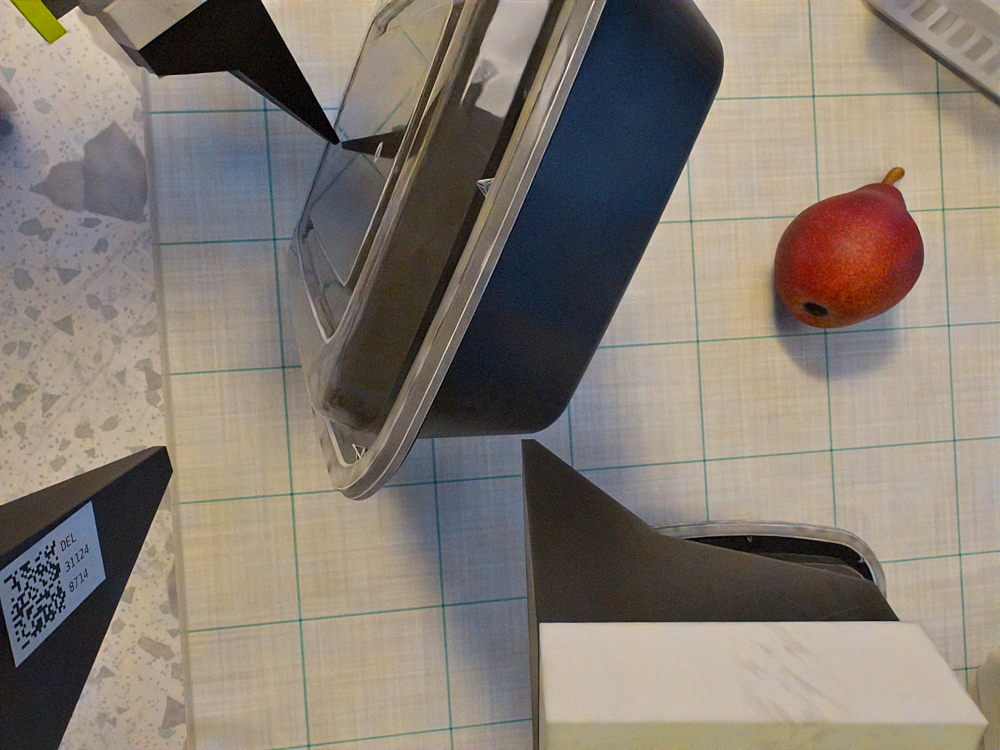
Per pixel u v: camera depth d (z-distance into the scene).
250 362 0.372
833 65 0.405
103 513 0.115
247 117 0.370
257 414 0.373
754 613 0.075
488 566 0.387
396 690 0.383
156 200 0.366
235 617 0.373
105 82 0.364
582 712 0.063
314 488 0.377
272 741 0.376
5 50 0.358
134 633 0.369
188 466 0.369
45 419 0.363
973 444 0.418
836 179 0.406
